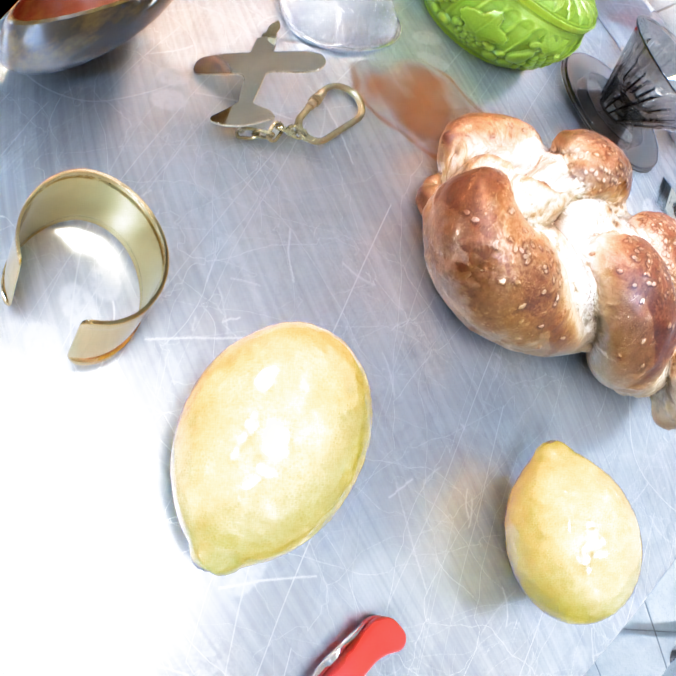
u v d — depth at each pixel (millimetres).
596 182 264
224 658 187
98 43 134
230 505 152
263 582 202
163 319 190
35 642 142
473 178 230
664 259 284
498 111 322
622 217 296
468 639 255
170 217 194
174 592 180
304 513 162
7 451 147
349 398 170
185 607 182
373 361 245
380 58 269
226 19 211
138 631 169
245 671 191
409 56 283
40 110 152
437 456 258
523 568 246
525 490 249
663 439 374
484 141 259
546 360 311
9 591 139
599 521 235
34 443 154
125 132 181
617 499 244
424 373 260
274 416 154
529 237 232
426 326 264
